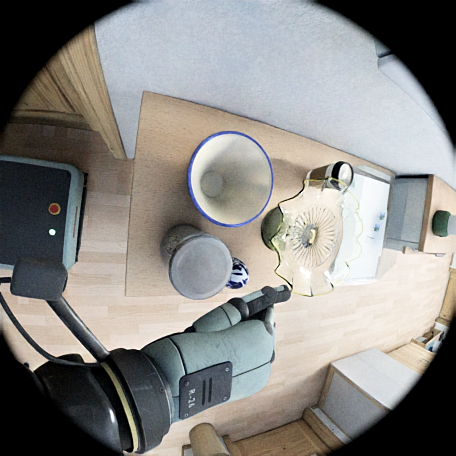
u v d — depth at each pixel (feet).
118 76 1.112
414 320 8.999
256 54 0.853
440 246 2.269
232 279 1.356
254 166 1.222
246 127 1.531
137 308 4.141
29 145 3.069
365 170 2.071
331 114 1.290
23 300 3.329
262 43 0.779
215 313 0.553
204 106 1.398
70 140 3.312
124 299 4.024
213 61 0.937
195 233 1.129
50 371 0.307
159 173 1.357
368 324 7.277
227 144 1.133
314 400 6.823
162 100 1.295
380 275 7.079
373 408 4.948
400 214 2.362
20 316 3.326
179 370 0.414
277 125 1.610
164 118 1.317
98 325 3.898
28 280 0.296
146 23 0.703
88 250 3.671
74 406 0.255
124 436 0.299
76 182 2.762
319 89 1.042
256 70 0.970
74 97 2.112
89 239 3.654
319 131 1.595
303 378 6.349
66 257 2.831
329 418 6.249
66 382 0.296
